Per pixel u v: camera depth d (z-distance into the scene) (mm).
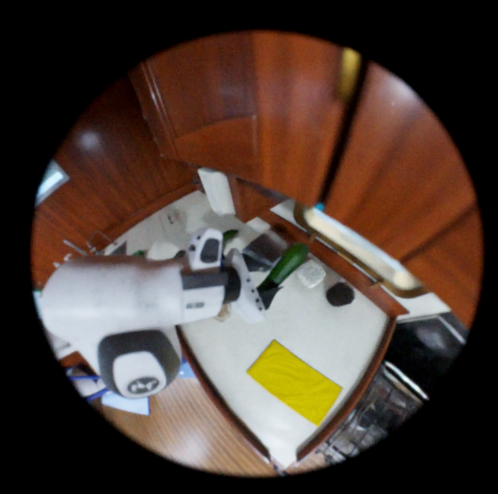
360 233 56
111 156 411
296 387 235
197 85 62
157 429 439
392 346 334
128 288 72
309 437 144
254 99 50
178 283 104
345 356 267
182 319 108
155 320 88
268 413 198
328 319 343
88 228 507
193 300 110
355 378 223
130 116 345
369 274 316
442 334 144
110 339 55
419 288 182
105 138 328
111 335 58
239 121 64
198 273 118
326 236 369
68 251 436
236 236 585
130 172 552
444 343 138
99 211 522
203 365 282
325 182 61
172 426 487
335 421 153
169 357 88
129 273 78
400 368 327
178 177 820
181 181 859
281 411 199
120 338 61
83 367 152
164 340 88
